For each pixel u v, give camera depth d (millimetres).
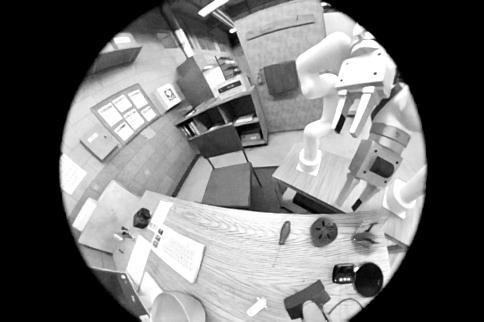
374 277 106
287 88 1196
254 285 222
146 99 1214
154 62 1177
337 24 519
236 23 722
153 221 534
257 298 187
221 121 1958
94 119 616
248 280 236
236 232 355
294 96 1327
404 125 66
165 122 1598
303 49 815
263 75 1207
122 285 179
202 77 1576
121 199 692
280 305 164
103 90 632
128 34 497
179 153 1904
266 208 1101
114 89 756
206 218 435
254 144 1773
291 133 1767
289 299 158
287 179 602
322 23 510
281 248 272
